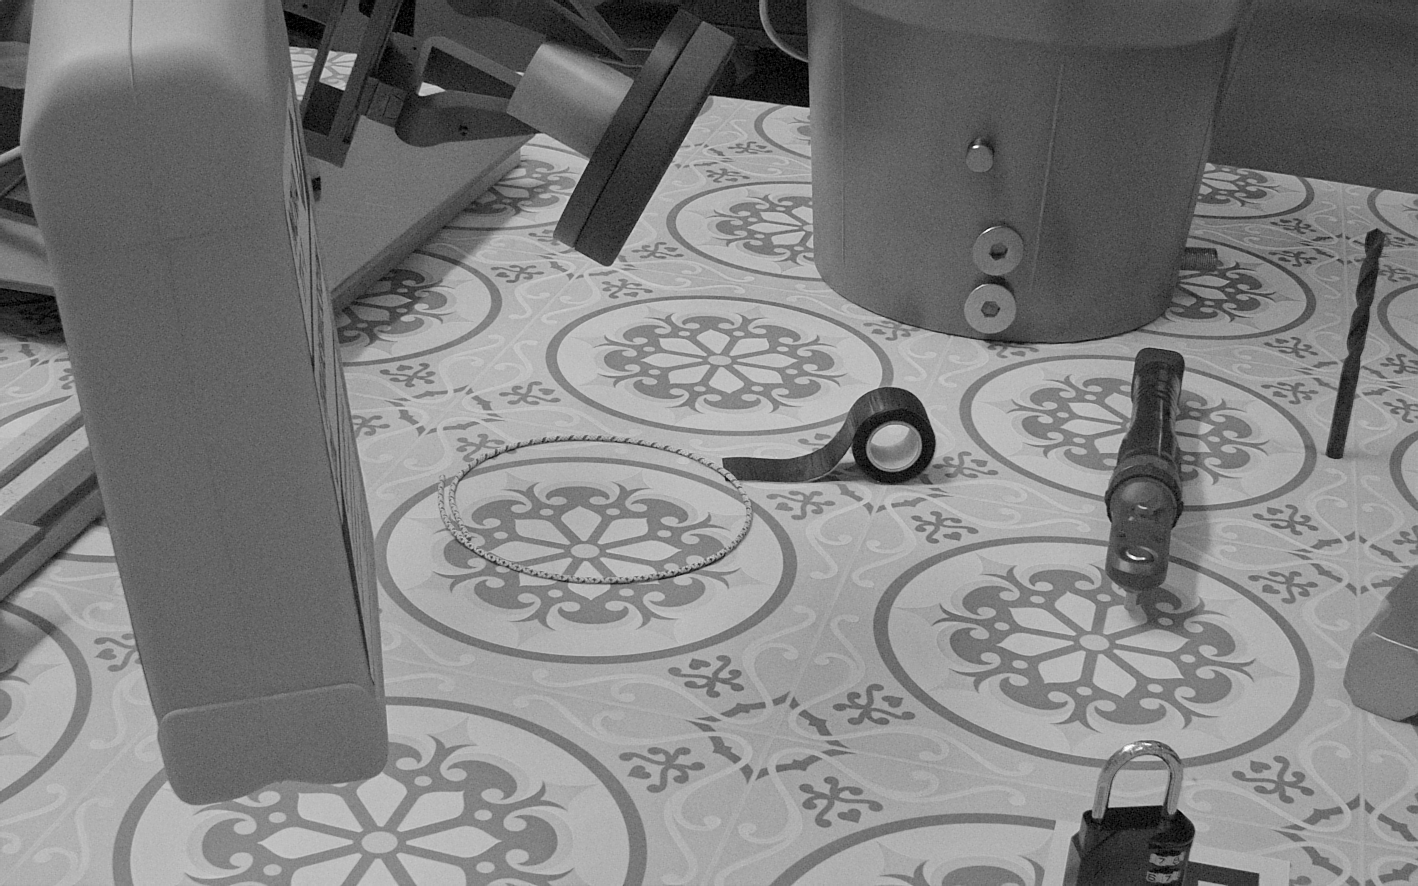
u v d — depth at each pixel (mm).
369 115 807
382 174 1292
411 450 1039
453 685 842
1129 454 990
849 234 1231
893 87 1158
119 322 469
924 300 1208
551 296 1239
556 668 858
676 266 1295
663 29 5392
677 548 959
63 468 916
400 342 1164
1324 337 1241
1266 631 911
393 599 903
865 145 1191
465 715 822
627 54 5142
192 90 450
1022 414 1115
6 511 874
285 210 472
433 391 1106
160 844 731
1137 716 843
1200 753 819
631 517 985
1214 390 1158
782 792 784
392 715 819
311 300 520
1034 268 1179
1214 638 904
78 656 844
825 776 795
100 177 454
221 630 505
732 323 1213
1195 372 1180
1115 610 923
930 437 1020
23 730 791
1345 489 1048
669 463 1040
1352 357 1055
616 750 805
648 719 826
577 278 1268
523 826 756
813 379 1144
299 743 521
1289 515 1018
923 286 1204
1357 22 5990
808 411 1105
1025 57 1115
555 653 869
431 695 834
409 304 1217
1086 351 1201
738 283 1273
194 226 462
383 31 785
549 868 733
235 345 476
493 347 1164
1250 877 743
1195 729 835
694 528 977
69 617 872
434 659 859
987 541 979
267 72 468
